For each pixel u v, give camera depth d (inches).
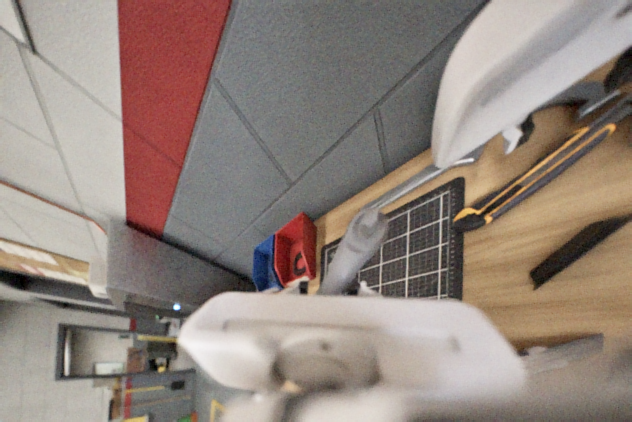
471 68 4.60
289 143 12.30
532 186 8.16
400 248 12.59
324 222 17.97
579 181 7.63
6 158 14.80
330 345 2.98
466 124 5.57
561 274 7.84
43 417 99.90
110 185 16.73
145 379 133.34
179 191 16.87
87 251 30.28
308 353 3.12
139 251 22.53
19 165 15.35
